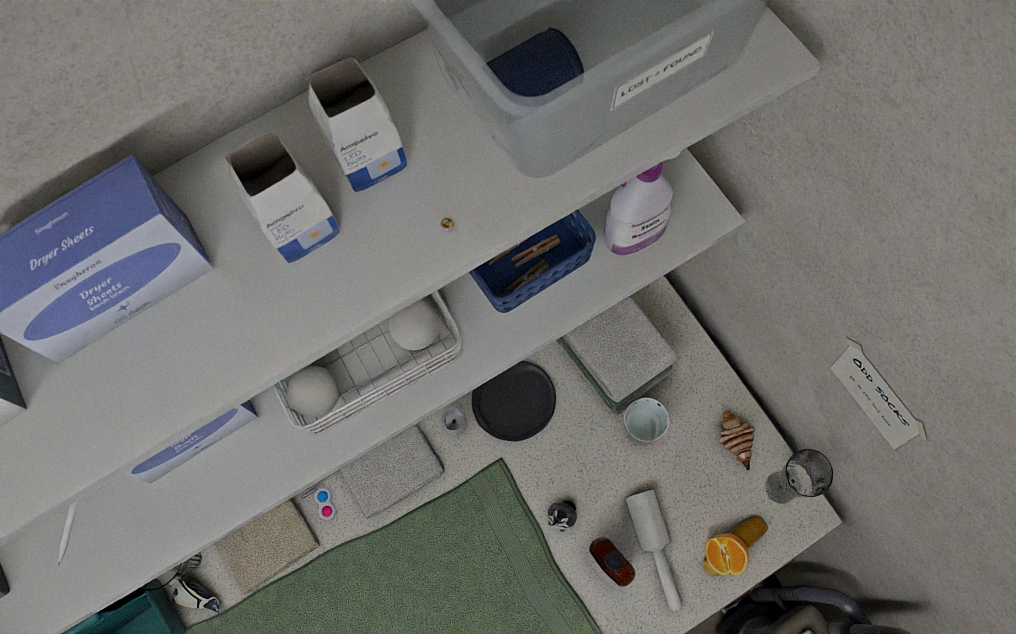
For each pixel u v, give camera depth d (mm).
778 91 825
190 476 1072
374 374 1117
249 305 749
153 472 1043
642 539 1472
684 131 802
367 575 1496
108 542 1042
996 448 966
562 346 1594
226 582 1498
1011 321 825
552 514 1473
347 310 745
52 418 714
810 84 933
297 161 685
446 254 762
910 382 1078
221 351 734
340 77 716
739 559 1417
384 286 752
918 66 757
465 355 1124
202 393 720
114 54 649
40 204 738
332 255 764
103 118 700
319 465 1075
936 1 690
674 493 1541
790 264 1218
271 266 762
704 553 1500
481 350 1126
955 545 1188
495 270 1161
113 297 702
